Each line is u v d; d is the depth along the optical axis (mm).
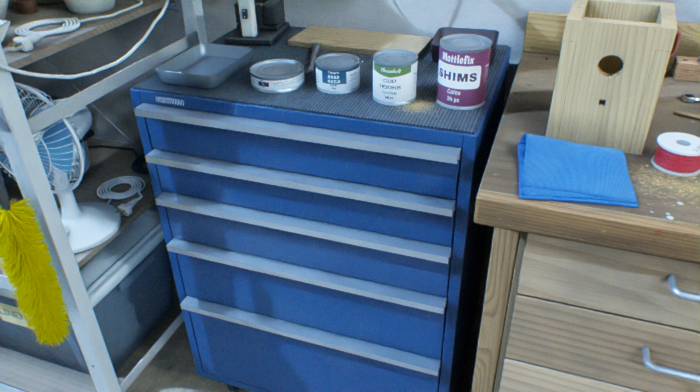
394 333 1195
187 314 1407
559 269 828
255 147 1069
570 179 795
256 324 1293
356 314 1204
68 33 1218
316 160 1036
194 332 1440
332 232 1084
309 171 1054
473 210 1059
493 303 925
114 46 1706
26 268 1076
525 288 865
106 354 1347
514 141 911
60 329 1198
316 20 1445
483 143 1026
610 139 870
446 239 1027
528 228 776
